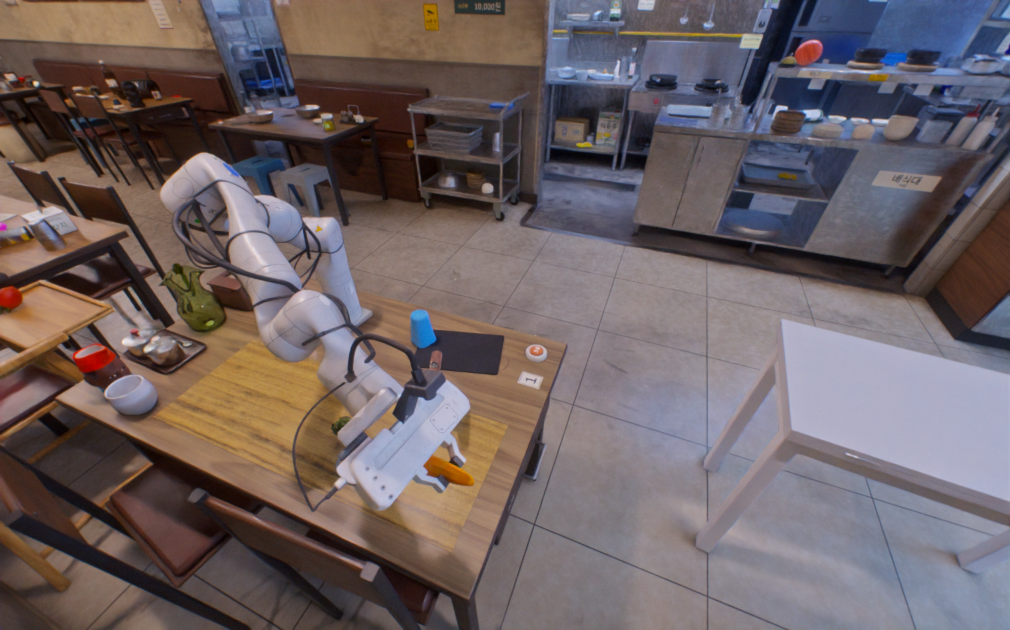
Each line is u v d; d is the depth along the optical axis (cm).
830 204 255.4
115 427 94.4
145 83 391.8
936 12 496.1
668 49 409.4
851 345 111.2
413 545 73.9
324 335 51.5
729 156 260.1
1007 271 201.1
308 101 390.2
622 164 437.1
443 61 327.4
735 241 313.3
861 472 93.1
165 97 408.7
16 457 87.8
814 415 92.7
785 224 305.4
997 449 85.6
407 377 106.5
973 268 221.8
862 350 109.7
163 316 201.1
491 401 100.1
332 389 52.8
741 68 396.4
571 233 324.3
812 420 91.6
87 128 433.6
